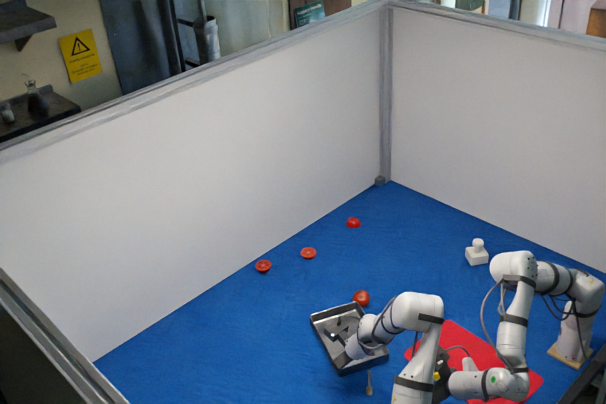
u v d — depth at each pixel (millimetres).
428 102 2742
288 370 2178
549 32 2167
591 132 2258
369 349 1874
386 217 2878
